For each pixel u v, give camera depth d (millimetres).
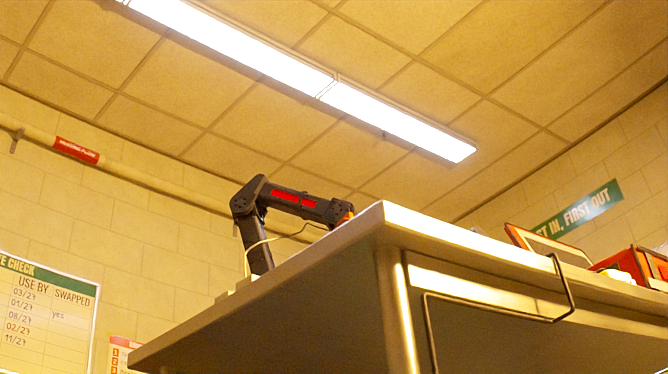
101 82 3587
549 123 4179
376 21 3442
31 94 3608
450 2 3396
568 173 4293
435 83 3807
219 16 3286
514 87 3897
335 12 3371
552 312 1023
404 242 882
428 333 795
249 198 1497
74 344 2791
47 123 3584
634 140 3990
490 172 4500
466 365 1322
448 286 897
